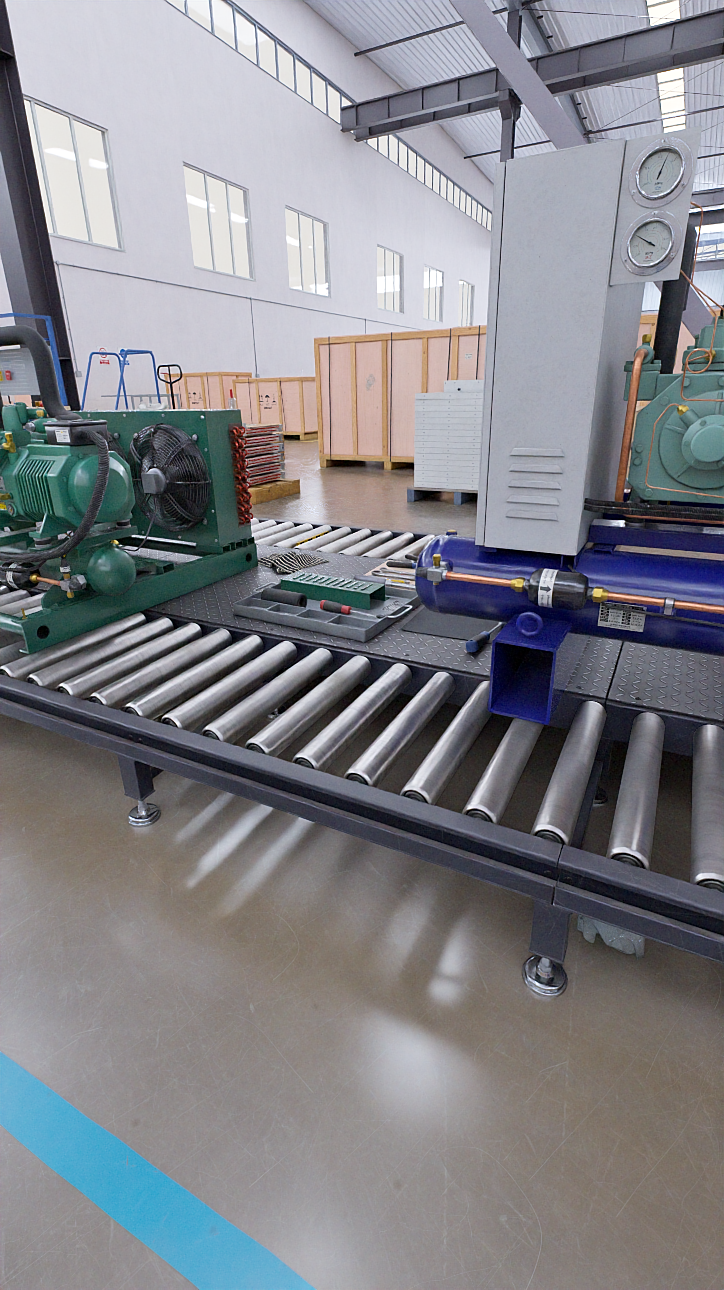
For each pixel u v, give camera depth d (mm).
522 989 961
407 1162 750
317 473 6982
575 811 973
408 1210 706
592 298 1041
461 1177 734
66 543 1460
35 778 1521
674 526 1248
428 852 975
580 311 1056
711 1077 834
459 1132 779
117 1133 786
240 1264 665
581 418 1113
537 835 934
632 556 1222
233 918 1103
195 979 990
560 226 1027
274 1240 684
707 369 1079
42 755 1618
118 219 13735
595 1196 714
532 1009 930
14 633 1739
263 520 3216
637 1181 727
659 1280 646
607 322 1082
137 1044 893
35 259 6508
